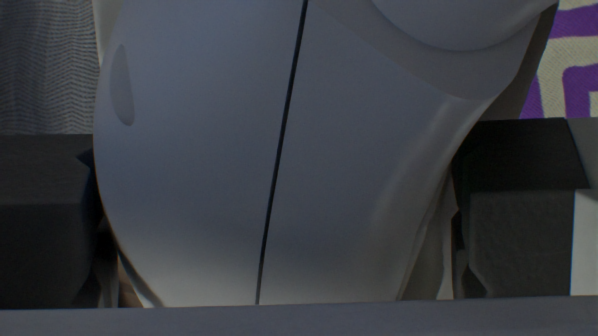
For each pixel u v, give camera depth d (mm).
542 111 338
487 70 88
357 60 86
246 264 109
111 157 111
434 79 86
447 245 191
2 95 464
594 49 327
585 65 329
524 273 125
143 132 103
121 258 134
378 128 90
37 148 133
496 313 88
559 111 335
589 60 328
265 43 87
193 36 93
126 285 445
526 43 89
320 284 109
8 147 133
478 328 86
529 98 340
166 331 87
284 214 101
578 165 126
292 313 89
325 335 85
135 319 89
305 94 89
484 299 91
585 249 122
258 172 98
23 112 460
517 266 125
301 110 91
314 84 88
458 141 93
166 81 98
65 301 127
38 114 457
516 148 130
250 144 96
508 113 164
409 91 87
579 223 122
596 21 326
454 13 83
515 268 125
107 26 138
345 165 94
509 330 85
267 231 107
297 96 90
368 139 91
